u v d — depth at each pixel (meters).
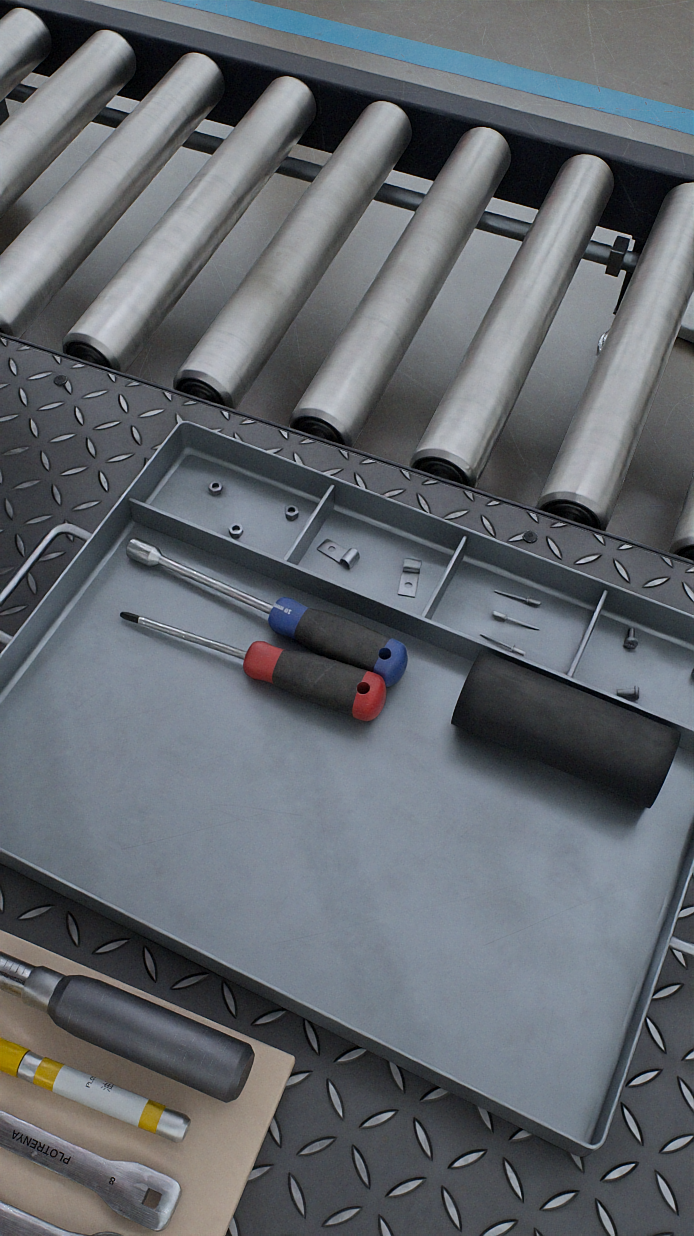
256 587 0.822
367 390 0.954
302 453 0.900
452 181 1.096
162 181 1.519
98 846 0.710
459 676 0.784
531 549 0.851
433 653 0.794
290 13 1.759
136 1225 0.586
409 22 1.753
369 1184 0.610
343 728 0.760
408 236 1.054
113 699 0.768
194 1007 0.660
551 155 1.164
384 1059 0.646
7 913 0.689
